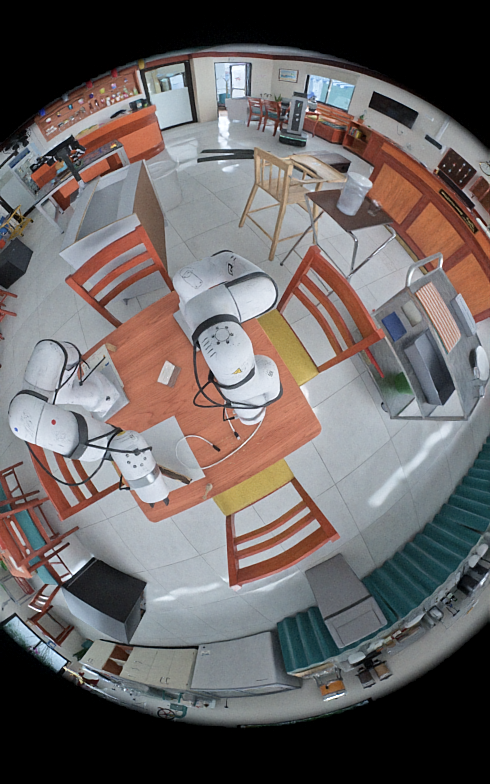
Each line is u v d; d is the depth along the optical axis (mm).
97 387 633
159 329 755
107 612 710
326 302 763
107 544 1324
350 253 1629
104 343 751
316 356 1511
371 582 1152
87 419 317
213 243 1627
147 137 1454
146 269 872
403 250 1663
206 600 1266
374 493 1389
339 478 1410
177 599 1261
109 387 682
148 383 732
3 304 1559
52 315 1567
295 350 1050
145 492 378
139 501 682
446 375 1000
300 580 1298
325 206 805
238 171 1790
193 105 1596
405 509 1360
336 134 1749
